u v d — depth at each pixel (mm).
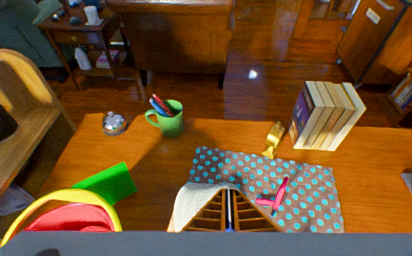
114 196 548
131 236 63
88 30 1598
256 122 761
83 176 619
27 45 1838
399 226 535
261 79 2201
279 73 2271
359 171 636
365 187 603
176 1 1313
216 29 1593
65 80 2166
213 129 738
